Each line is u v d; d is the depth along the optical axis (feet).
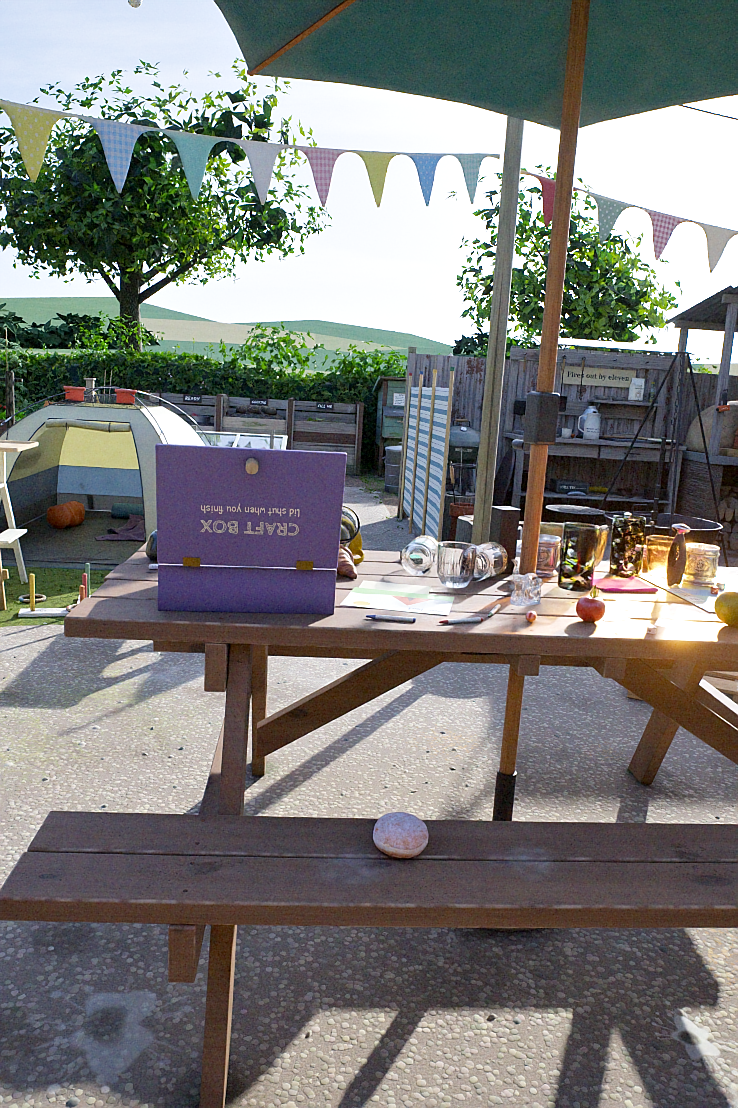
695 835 4.579
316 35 6.869
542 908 3.859
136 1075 4.473
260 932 5.742
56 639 11.774
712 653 4.920
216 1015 4.327
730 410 22.874
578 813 7.696
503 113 7.971
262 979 5.282
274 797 7.656
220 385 38.900
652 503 24.827
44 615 12.816
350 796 7.765
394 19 6.702
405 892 3.902
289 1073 4.556
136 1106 4.277
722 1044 4.941
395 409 35.931
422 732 9.339
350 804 7.614
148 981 5.195
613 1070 4.705
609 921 3.897
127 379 38.441
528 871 4.137
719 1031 5.047
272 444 26.561
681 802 8.024
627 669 6.110
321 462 4.604
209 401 38.538
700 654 4.916
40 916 3.692
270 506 4.681
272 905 3.760
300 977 5.322
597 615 5.098
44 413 17.448
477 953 5.659
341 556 6.058
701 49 6.692
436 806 7.674
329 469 4.628
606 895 3.968
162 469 4.512
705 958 5.731
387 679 5.996
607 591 6.045
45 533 19.264
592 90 7.614
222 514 4.667
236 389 39.060
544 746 9.155
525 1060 4.746
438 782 8.154
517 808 7.725
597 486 25.355
